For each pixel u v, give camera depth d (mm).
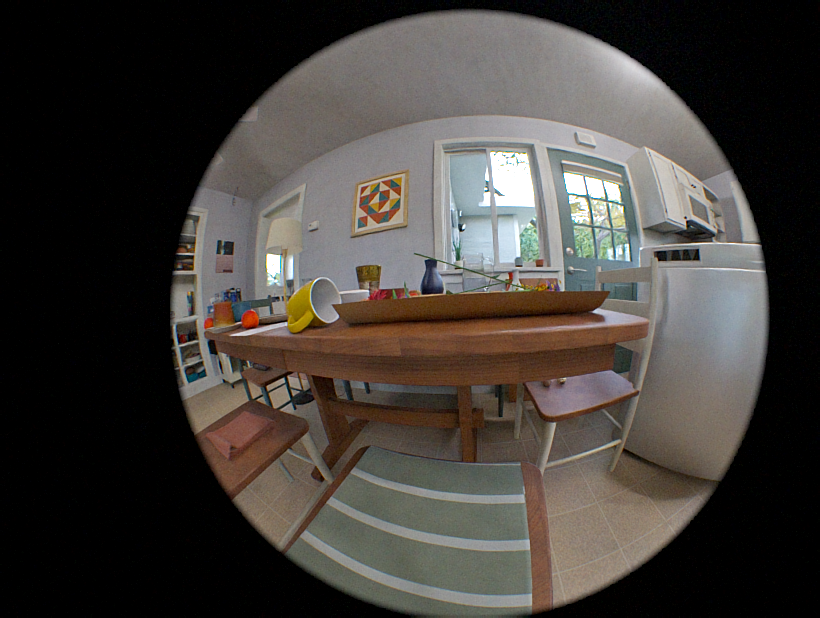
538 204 1278
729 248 206
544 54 418
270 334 222
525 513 184
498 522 176
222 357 850
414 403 1287
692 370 358
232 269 1152
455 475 279
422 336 206
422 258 1316
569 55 368
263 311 1487
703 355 321
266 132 517
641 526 210
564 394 547
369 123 1015
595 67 388
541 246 1323
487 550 131
